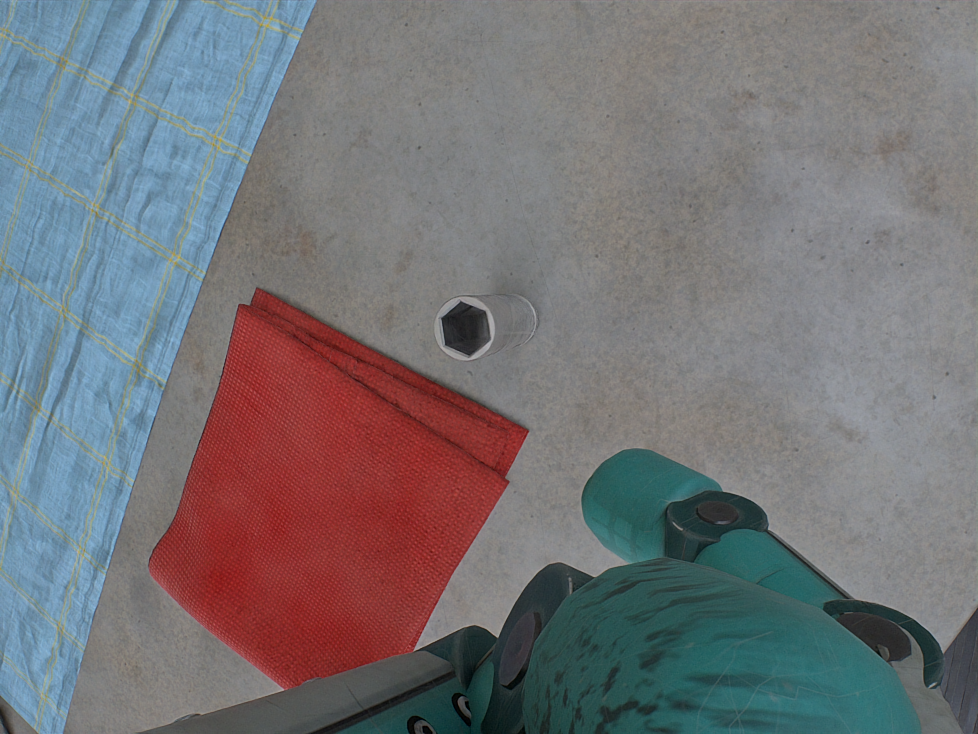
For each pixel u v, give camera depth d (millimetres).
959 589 240
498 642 64
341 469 309
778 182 249
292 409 313
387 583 305
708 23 251
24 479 384
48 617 390
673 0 254
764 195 251
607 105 265
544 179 275
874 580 250
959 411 236
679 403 267
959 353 234
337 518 312
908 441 242
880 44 233
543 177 275
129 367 349
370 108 295
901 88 232
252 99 312
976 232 229
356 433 303
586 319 275
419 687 57
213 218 324
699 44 252
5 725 421
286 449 317
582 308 275
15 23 358
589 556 283
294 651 318
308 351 305
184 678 359
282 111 309
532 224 278
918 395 240
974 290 231
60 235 357
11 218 369
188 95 323
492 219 283
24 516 387
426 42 285
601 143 267
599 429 277
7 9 360
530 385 285
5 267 374
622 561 279
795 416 254
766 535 103
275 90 308
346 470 308
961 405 235
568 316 277
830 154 242
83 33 342
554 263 277
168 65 326
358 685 52
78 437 365
